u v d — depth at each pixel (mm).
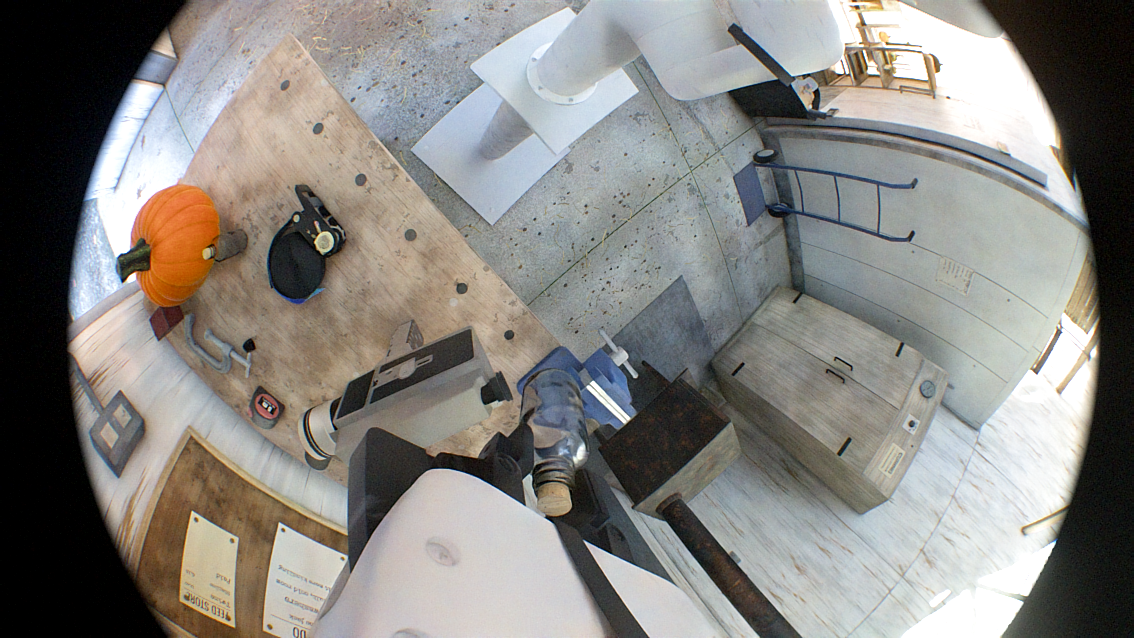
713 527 1982
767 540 1653
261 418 297
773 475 1979
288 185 257
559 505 114
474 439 585
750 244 1963
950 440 999
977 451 717
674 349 2041
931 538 711
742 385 2008
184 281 135
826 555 1277
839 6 1183
